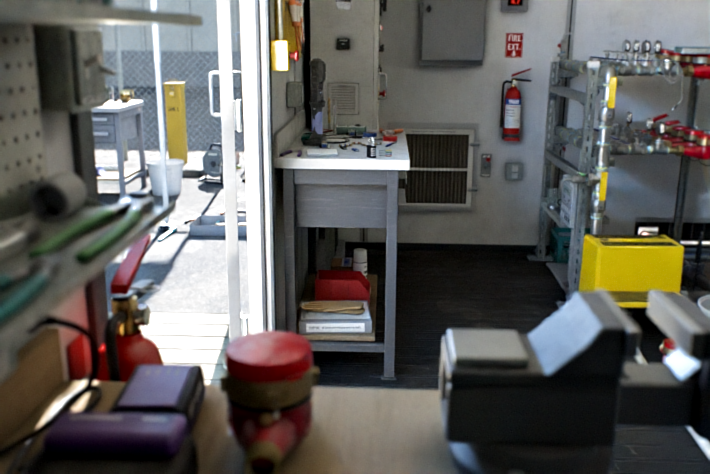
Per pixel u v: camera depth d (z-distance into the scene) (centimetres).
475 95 453.1
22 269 58.7
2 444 78.7
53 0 44.4
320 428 82.5
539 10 439.0
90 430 67.7
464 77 450.7
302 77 366.2
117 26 775.5
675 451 247.7
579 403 70.3
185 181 697.3
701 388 70.8
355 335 300.2
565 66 418.3
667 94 448.1
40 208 79.3
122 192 611.5
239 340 76.4
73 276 60.7
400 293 397.9
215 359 315.3
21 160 80.4
